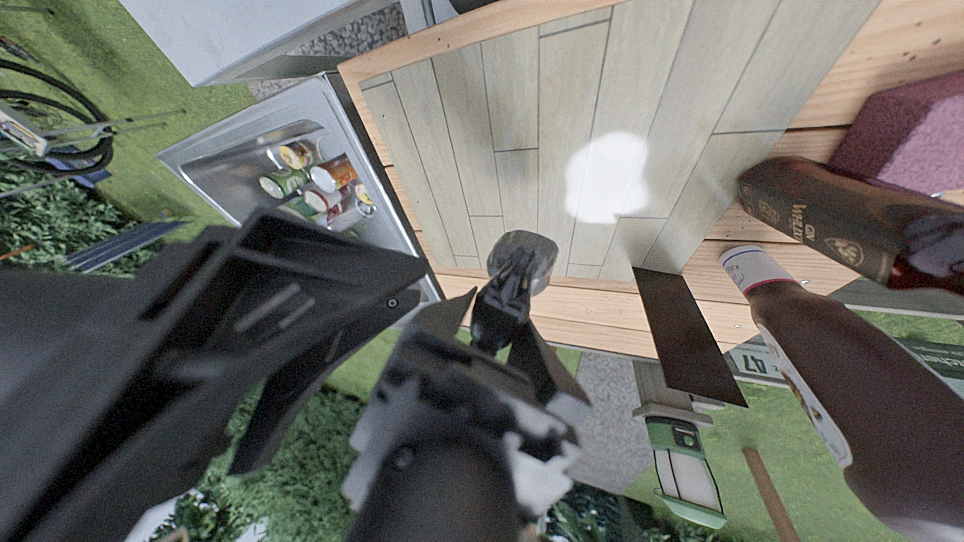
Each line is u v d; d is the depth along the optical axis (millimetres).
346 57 425
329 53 892
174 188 2373
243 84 1116
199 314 58
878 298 538
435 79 198
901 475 90
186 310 55
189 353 53
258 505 3769
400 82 209
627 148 194
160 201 2832
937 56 107
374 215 702
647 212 233
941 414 90
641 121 176
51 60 1380
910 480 88
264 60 235
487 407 71
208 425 53
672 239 246
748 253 216
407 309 141
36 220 2947
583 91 174
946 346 354
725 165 179
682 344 212
